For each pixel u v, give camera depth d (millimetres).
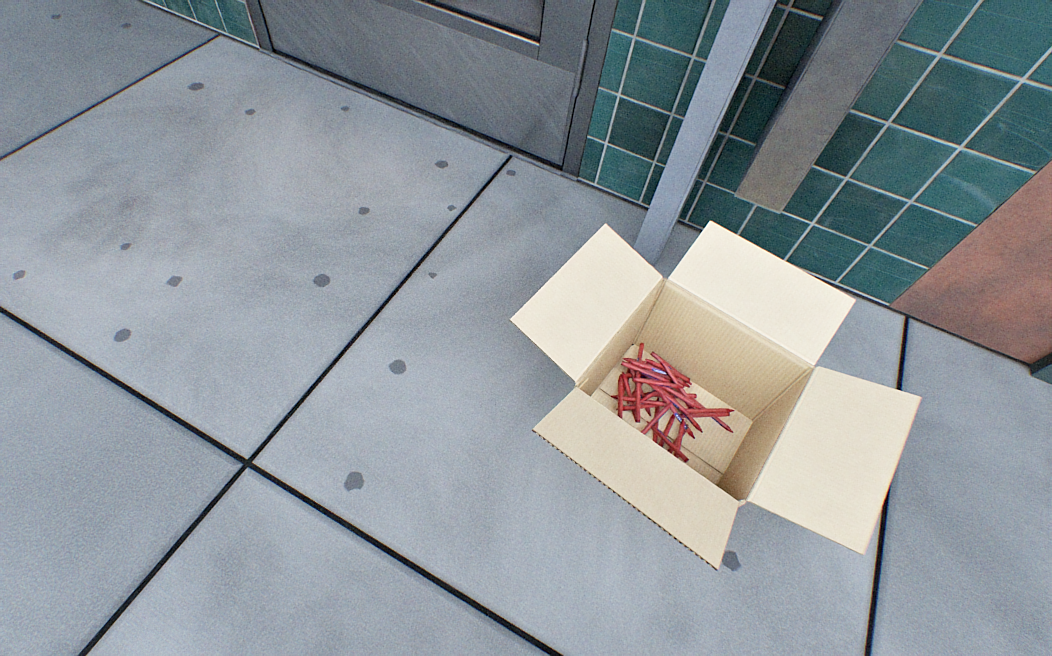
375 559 755
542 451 863
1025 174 817
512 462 849
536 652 707
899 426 661
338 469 823
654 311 895
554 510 812
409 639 704
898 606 770
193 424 848
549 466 850
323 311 983
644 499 588
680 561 783
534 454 859
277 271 1027
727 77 771
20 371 874
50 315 936
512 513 805
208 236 1063
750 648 727
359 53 1290
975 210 886
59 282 976
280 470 815
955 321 1043
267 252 1051
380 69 1295
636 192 1186
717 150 1026
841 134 900
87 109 1257
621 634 725
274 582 730
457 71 1191
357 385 905
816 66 621
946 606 775
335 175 1187
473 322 994
